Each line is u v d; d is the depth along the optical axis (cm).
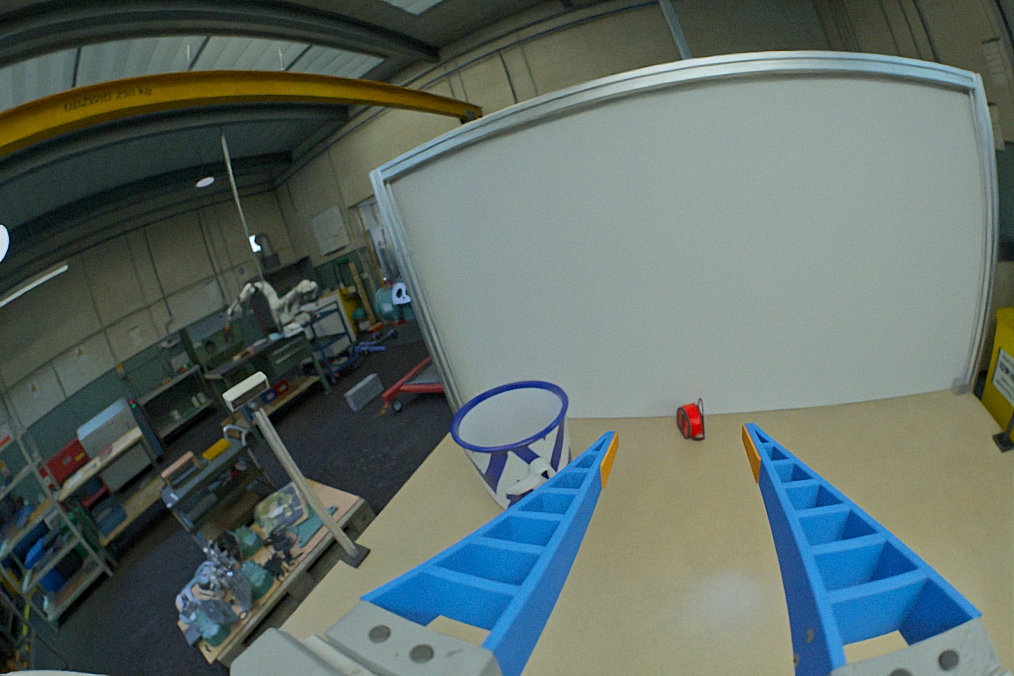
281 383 371.5
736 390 78.3
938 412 44.7
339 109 454.9
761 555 44.9
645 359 85.4
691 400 84.7
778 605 35.4
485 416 70.4
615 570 54.1
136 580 129.4
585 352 91.4
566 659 40.8
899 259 46.8
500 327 98.5
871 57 29.3
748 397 77.6
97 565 122.6
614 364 89.5
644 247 74.0
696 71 49.5
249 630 97.5
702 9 243.7
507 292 92.9
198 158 364.1
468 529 72.9
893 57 25.9
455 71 387.0
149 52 120.3
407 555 68.8
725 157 58.1
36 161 89.3
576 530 8.9
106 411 260.9
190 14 106.8
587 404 98.2
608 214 74.0
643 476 73.3
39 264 193.1
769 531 48.3
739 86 49.7
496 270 91.3
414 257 99.1
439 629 50.3
